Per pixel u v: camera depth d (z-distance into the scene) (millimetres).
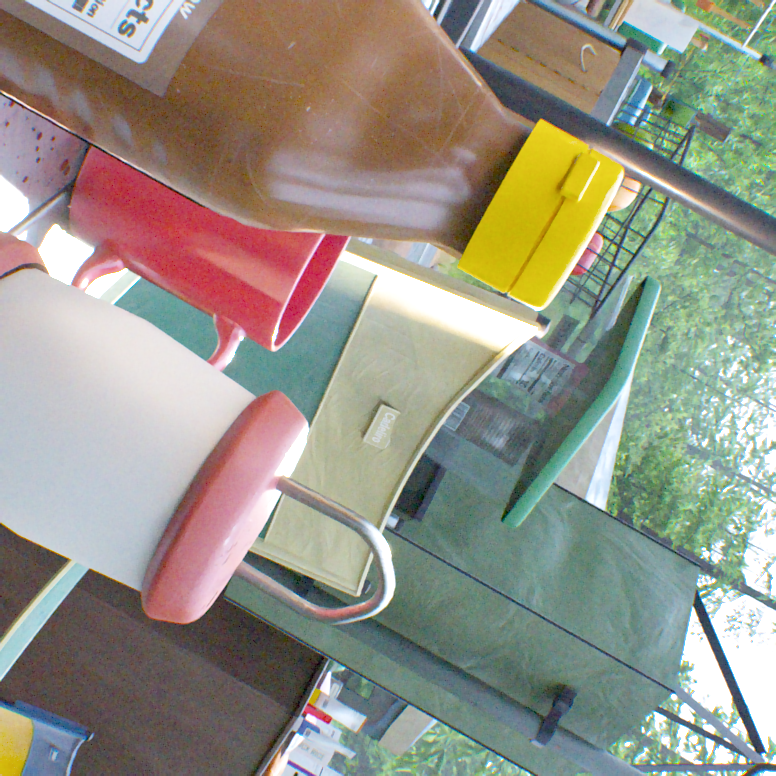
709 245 30060
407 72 225
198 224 409
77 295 321
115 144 231
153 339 318
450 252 4290
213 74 214
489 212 222
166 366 310
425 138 221
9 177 364
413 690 2048
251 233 407
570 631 1777
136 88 216
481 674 1937
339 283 1002
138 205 411
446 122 222
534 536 1879
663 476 24352
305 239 406
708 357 49210
